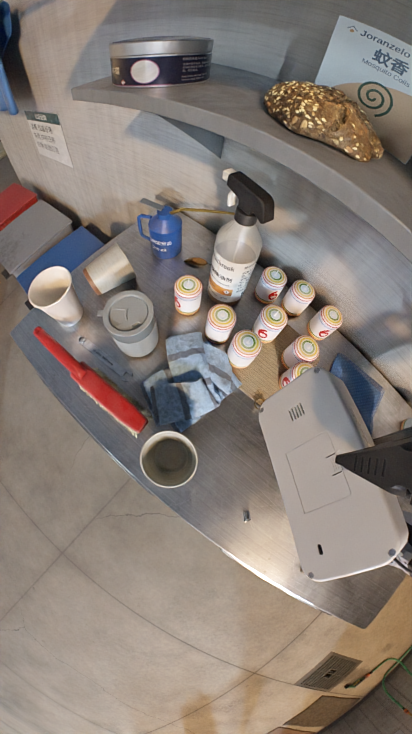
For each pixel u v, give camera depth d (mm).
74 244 902
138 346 429
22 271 909
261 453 473
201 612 1102
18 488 1155
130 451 449
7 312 1389
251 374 504
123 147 502
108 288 487
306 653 1045
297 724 773
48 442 1245
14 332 474
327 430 188
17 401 1272
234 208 493
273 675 981
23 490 1157
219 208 521
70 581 1060
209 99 142
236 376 500
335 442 180
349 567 136
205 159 418
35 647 854
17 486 1157
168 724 751
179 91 146
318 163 127
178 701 858
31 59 233
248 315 537
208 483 450
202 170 449
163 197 603
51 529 1128
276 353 520
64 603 1011
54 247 891
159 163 496
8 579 984
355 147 122
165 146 437
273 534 437
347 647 1059
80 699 743
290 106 116
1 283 1433
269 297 518
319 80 131
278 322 452
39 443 1236
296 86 110
